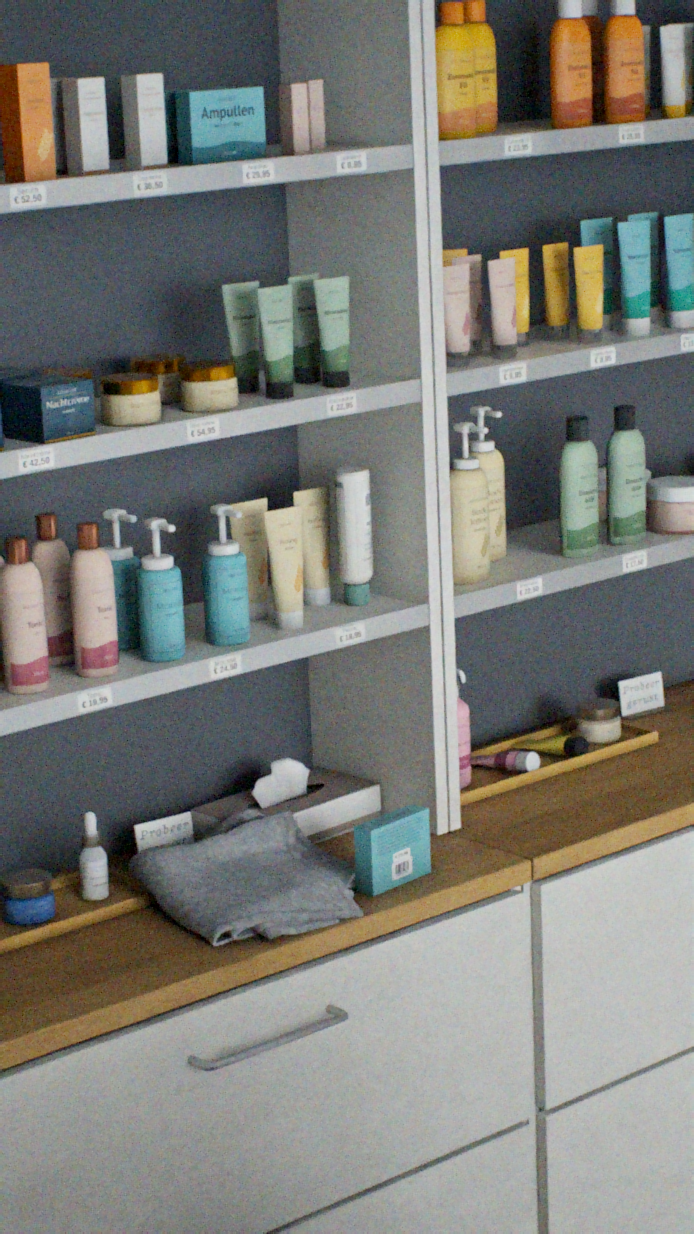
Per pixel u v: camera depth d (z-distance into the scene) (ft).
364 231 10.204
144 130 9.221
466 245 11.244
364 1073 9.828
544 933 10.372
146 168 9.254
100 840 9.923
